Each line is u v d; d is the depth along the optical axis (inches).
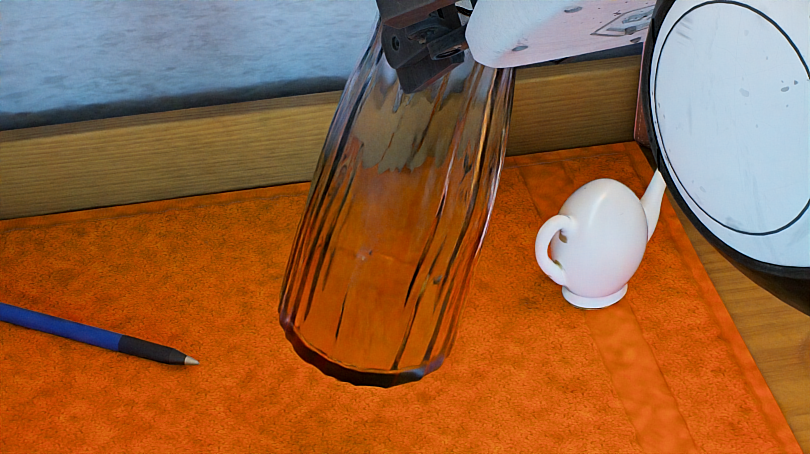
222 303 38.29
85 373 36.61
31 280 38.87
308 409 35.81
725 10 14.12
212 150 40.64
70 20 39.38
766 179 14.12
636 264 37.51
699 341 37.39
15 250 39.66
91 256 39.50
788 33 13.67
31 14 39.08
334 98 40.74
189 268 39.19
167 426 35.43
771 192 14.14
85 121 40.02
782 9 13.72
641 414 35.72
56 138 39.58
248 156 40.95
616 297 38.20
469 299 38.41
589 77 41.63
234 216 40.61
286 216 40.62
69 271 39.11
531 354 37.04
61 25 39.40
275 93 41.68
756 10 13.87
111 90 40.69
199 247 39.75
